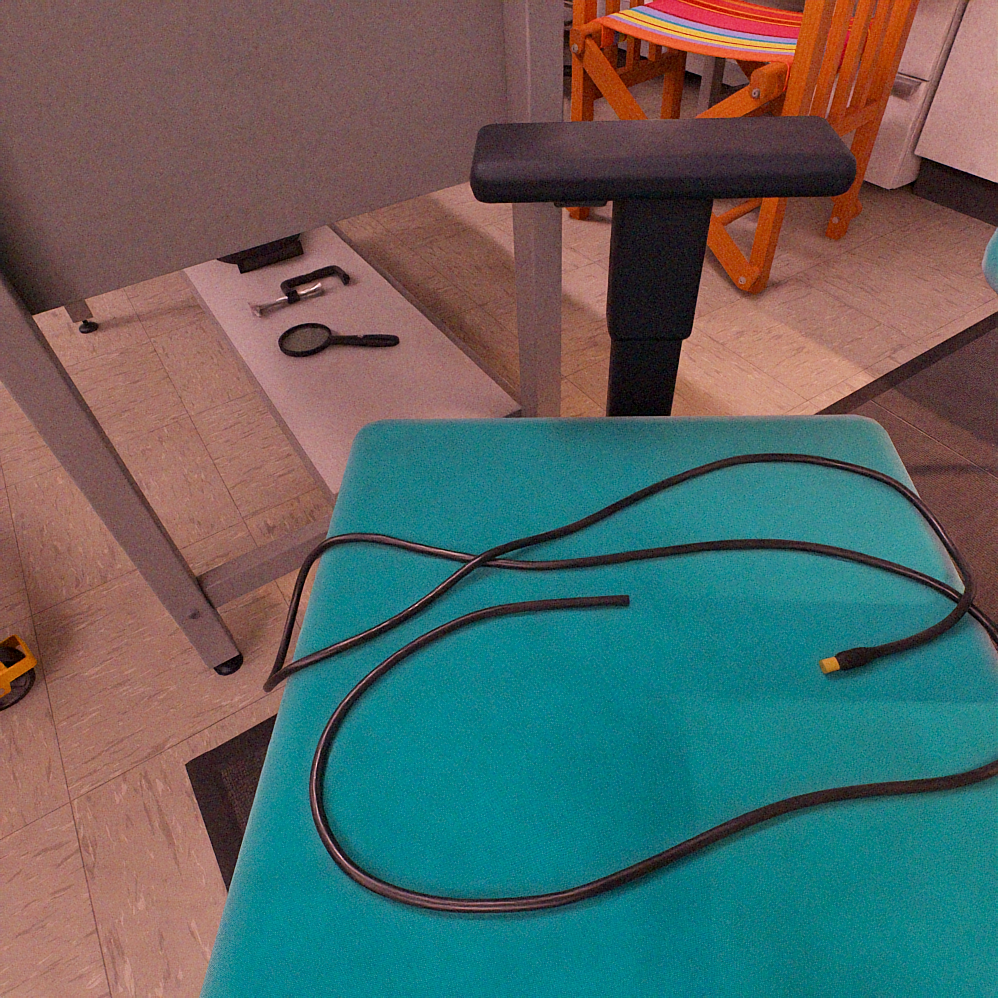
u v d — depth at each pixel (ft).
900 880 1.047
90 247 1.797
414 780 1.181
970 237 5.219
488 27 2.020
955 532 3.287
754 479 1.634
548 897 1.033
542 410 2.997
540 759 1.198
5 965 2.219
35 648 3.036
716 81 5.907
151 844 2.459
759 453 1.693
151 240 1.867
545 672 1.311
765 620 1.370
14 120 1.561
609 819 1.125
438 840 1.113
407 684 1.305
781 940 1.000
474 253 5.312
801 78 3.807
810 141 1.413
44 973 2.201
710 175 1.384
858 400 3.960
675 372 1.854
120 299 5.049
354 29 1.831
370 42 1.871
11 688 2.809
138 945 2.246
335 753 1.218
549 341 2.764
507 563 1.468
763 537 1.514
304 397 3.239
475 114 2.160
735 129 1.471
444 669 1.324
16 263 1.728
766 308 4.653
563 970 0.986
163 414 4.118
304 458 3.072
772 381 4.118
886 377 4.094
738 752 1.192
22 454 3.921
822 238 5.285
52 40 1.515
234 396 4.211
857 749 1.187
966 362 4.176
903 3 4.176
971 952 0.980
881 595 1.399
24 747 2.725
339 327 3.630
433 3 1.899
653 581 1.445
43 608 3.182
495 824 1.127
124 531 2.208
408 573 1.483
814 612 1.378
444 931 1.025
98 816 2.532
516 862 1.086
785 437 1.729
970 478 3.522
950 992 0.950
